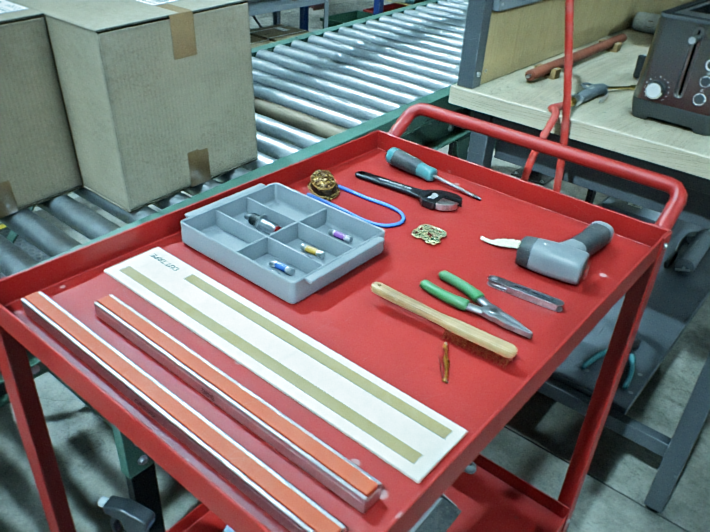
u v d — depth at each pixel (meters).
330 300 0.845
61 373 0.695
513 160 1.550
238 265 0.873
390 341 0.781
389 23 2.349
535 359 0.766
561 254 0.892
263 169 1.248
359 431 0.652
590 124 1.287
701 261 2.214
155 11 1.107
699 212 1.323
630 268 0.950
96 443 1.705
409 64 1.972
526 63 1.603
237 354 0.741
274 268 0.895
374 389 0.703
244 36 1.231
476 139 1.525
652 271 0.989
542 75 1.512
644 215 2.283
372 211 1.059
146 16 1.079
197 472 0.562
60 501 1.000
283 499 0.559
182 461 0.573
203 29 1.155
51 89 1.142
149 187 1.195
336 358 0.744
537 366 0.756
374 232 0.949
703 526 1.583
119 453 1.240
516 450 1.757
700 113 1.242
